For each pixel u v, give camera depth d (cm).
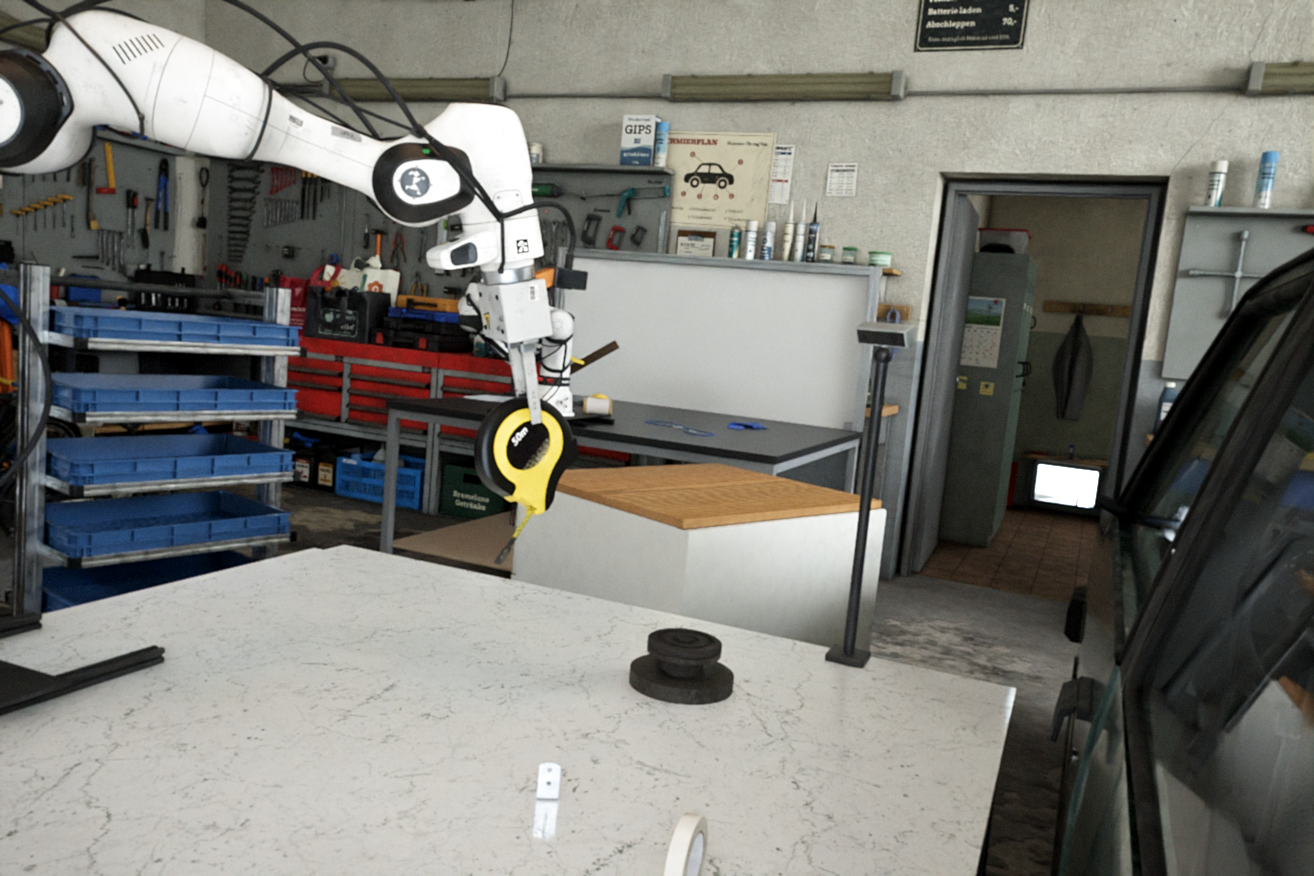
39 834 91.0
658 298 487.2
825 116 514.1
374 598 168.6
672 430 383.7
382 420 584.5
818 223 512.2
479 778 108.2
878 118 503.8
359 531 519.5
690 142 544.2
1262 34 437.6
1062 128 470.5
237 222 673.6
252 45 661.7
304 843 92.8
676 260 477.8
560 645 153.3
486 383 554.2
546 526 256.9
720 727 127.7
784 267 456.8
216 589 166.0
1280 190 438.4
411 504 581.5
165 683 126.2
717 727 127.6
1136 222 773.8
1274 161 430.5
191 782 102.2
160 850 89.9
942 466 587.7
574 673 142.0
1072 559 618.1
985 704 145.2
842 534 260.0
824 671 152.7
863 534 156.1
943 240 512.1
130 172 640.0
